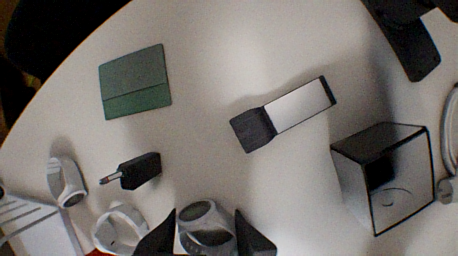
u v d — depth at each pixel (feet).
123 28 0.748
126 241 0.819
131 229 0.809
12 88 3.322
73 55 0.785
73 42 0.856
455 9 0.278
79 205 0.838
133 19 0.741
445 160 0.619
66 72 0.795
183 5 0.717
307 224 0.725
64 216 0.817
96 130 0.791
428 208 0.660
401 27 0.579
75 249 0.818
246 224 0.610
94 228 0.695
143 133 0.766
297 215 0.727
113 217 0.815
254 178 0.733
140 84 0.742
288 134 0.711
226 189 0.747
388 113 0.664
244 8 0.695
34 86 3.290
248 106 0.719
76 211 0.845
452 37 0.590
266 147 0.722
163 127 0.756
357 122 0.681
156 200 0.781
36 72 0.800
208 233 0.768
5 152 0.913
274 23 0.688
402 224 0.680
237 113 0.724
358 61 0.665
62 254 0.830
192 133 0.745
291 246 0.738
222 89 0.724
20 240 0.985
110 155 0.791
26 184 0.895
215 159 0.743
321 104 0.661
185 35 0.724
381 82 0.660
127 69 0.745
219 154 0.740
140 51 0.735
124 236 0.818
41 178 0.866
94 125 0.791
